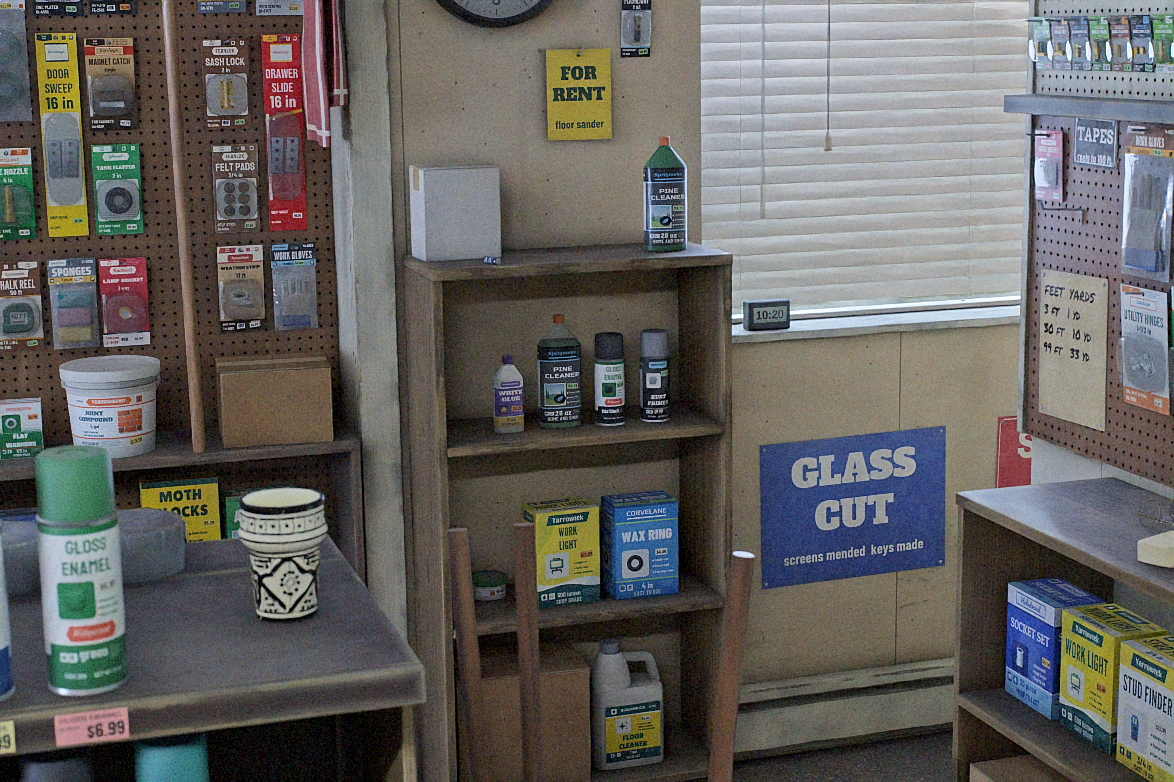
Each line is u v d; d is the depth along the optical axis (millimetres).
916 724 4691
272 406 4070
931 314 4652
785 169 4548
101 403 3955
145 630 1743
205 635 1726
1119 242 3567
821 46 4519
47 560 1557
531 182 4191
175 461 4004
